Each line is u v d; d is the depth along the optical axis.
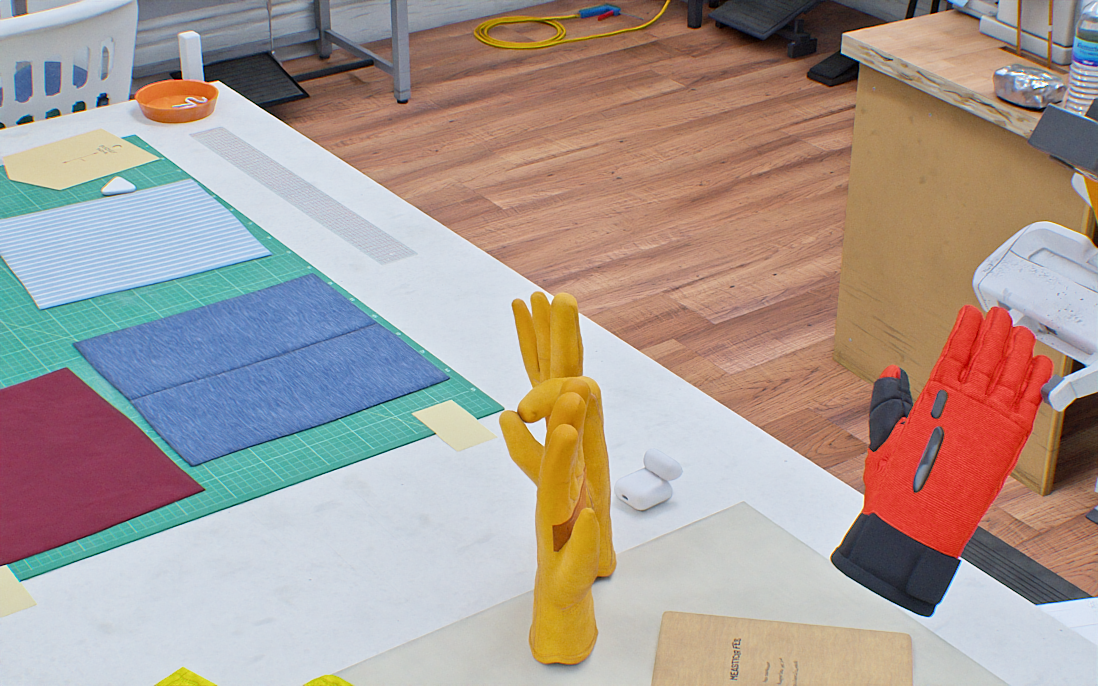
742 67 5.416
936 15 3.625
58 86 2.883
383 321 2.028
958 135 3.353
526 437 1.519
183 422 1.833
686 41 5.615
